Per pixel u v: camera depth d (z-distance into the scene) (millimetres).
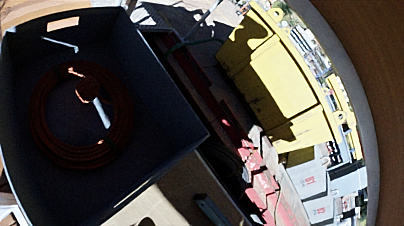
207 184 508
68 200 223
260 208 1224
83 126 325
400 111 58
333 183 2068
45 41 241
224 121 1229
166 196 401
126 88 437
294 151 1476
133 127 425
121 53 458
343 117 802
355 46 123
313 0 157
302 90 971
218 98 1226
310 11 183
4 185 152
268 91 1137
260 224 1454
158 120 468
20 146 159
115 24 423
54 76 276
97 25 373
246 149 1204
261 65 1090
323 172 1237
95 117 358
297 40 5276
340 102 1733
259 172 1209
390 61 52
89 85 316
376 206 170
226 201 522
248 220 877
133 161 382
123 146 362
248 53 1110
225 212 496
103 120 371
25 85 215
